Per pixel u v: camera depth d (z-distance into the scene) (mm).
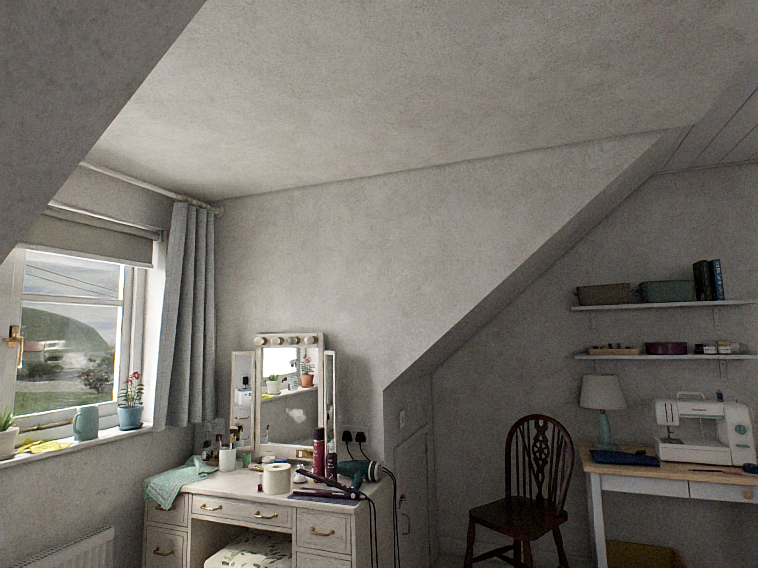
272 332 2398
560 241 2254
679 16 1168
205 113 1616
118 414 2247
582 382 2541
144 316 2412
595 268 2722
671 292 2401
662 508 2460
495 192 2049
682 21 1187
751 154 2411
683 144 2259
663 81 1474
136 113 1605
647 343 2456
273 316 2407
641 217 2663
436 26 1185
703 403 2158
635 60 1355
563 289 2773
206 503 1907
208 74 1377
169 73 1368
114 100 292
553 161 1972
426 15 1143
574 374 2696
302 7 1106
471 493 2831
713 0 1113
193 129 1737
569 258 2782
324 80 1424
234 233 2569
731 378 2415
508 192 2028
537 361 2780
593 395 2435
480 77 1427
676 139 2197
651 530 2466
